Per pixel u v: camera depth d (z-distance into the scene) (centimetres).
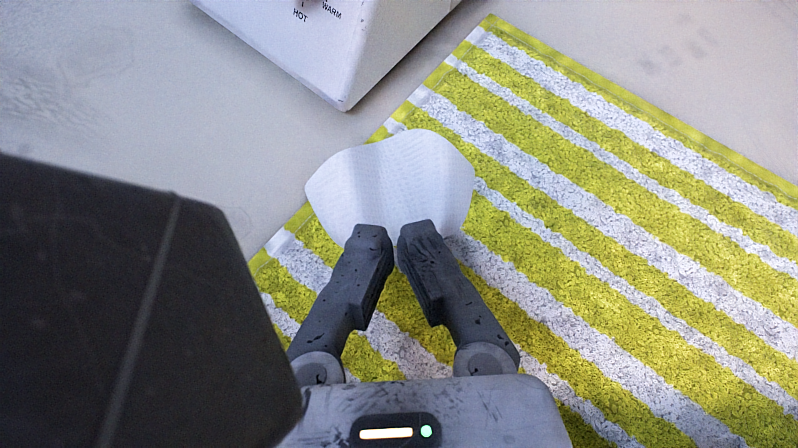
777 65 23.4
